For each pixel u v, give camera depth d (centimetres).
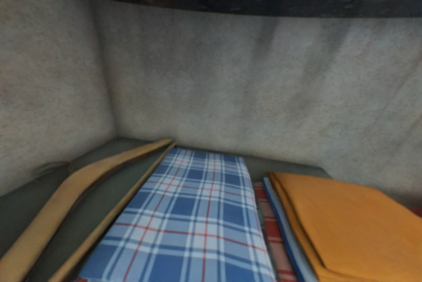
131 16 39.0
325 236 18.5
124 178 34.7
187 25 38.1
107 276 14.2
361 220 21.3
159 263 14.9
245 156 50.0
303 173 44.4
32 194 29.3
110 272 14.3
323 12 31.6
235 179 27.3
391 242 19.0
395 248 18.4
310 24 35.1
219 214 20.2
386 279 15.8
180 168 28.7
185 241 16.8
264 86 41.3
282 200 24.0
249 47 38.1
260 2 29.3
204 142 51.0
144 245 16.2
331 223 20.1
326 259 16.4
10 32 27.2
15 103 28.6
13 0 27.3
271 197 27.9
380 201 25.4
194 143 51.7
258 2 29.3
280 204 25.7
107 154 43.1
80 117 39.9
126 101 48.6
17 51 28.1
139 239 16.7
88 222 25.1
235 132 48.0
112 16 39.7
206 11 35.7
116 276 14.1
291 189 25.2
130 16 39.1
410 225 21.8
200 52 40.0
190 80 43.2
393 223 21.7
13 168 29.7
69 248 21.7
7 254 18.8
